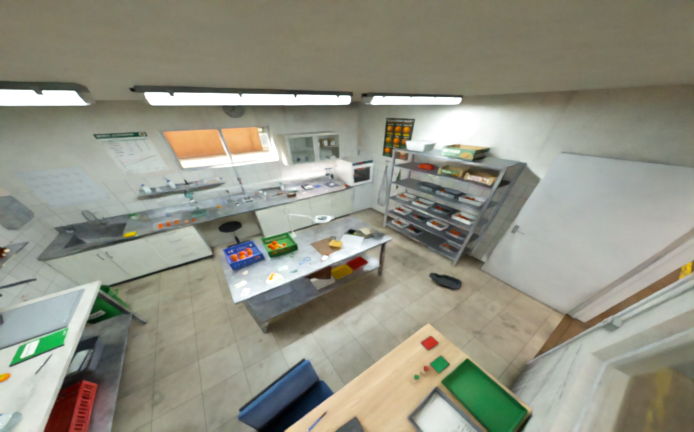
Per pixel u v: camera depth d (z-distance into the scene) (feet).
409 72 2.476
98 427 4.528
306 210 12.499
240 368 6.256
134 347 6.852
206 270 10.101
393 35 1.198
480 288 8.886
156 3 0.804
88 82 2.932
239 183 11.179
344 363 6.342
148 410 5.405
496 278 9.390
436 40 1.299
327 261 6.870
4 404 3.606
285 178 12.914
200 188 10.683
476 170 8.365
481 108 7.816
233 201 11.471
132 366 6.342
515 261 8.424
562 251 7.008
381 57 1.718
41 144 7.249
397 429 3.577
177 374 6.135
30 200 7.827
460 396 3.965
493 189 7.272
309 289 7.982
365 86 4.013
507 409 3.786
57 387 3.848
